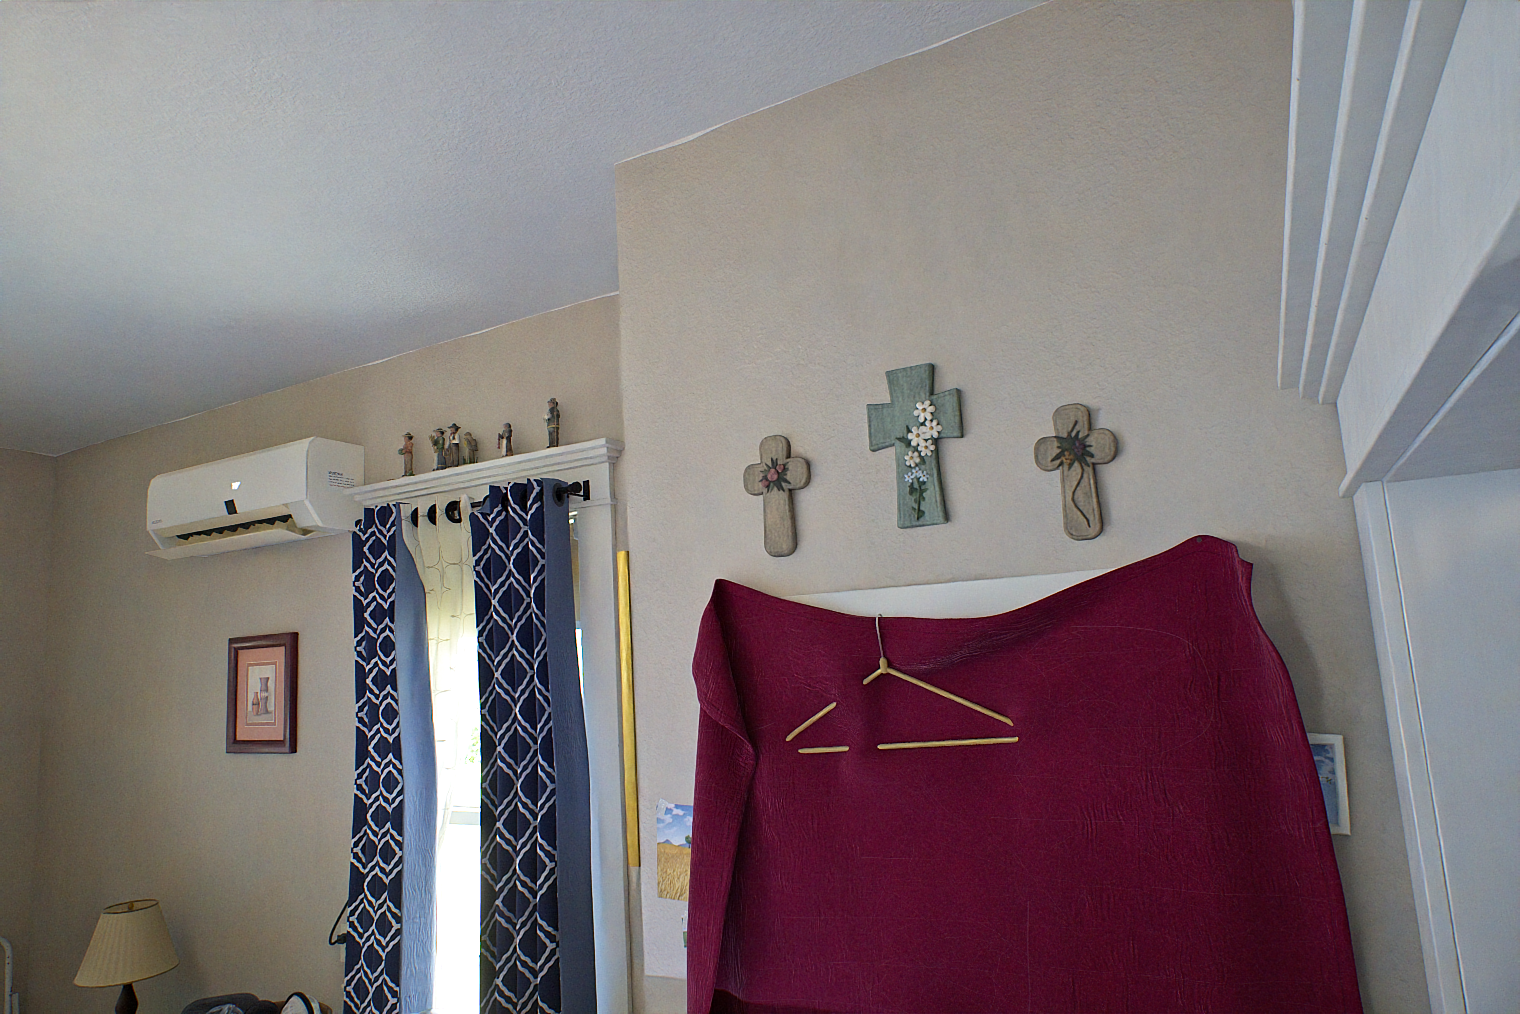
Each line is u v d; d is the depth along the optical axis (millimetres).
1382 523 1081
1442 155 517
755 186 1753
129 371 3039
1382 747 1193
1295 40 528
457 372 2883
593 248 2323
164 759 3439
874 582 1556
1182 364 1356
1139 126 1419
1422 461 938
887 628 1490
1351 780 1206
